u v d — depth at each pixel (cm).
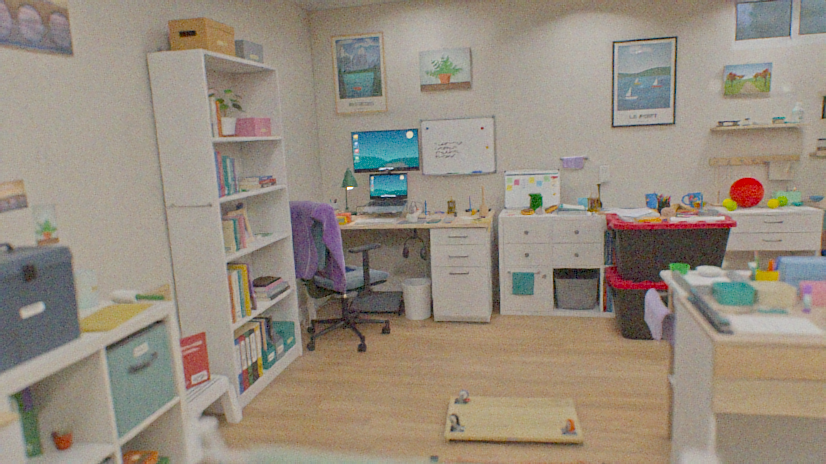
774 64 397.2
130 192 255.3
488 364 335.8
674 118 415.1
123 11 252.5
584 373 316.8
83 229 228.5
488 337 380.0
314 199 466.9
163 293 274.5
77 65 226.7
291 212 361.1
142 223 262.8
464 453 243.7
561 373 318.4
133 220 257.0
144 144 264.9
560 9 420.0
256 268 360.1
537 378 313.5
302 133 444.7
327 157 477.7
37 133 208.0
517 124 440.7
